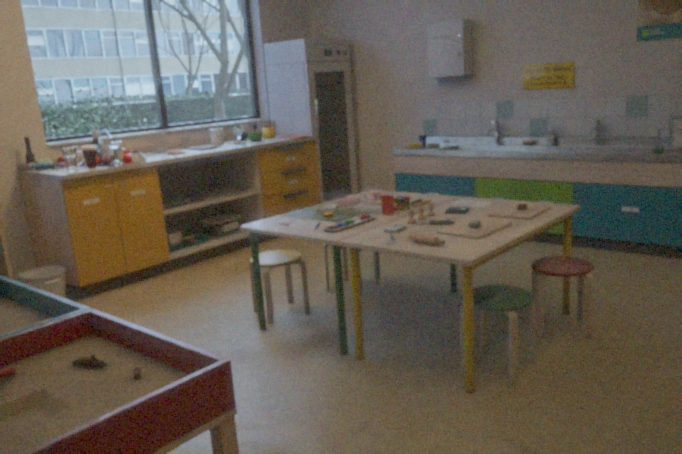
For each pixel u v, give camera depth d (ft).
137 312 12.742
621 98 15.136
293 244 17.358
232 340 10.977
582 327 10.505
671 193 13.401
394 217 10.757
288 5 20.244
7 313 7.343
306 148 18.507
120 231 14.200
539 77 16.340
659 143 14.778
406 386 8.907
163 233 15.066
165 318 12.288
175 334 11.432
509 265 14.139
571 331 10.376
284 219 11.194
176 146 17.503
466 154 16.410
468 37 17.180
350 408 8.411
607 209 14.363
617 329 10.330
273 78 19.511
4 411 5.075
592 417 7.795
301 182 18.493
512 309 8.554
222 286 14.056
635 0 14.486
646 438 7.283
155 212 14.840
